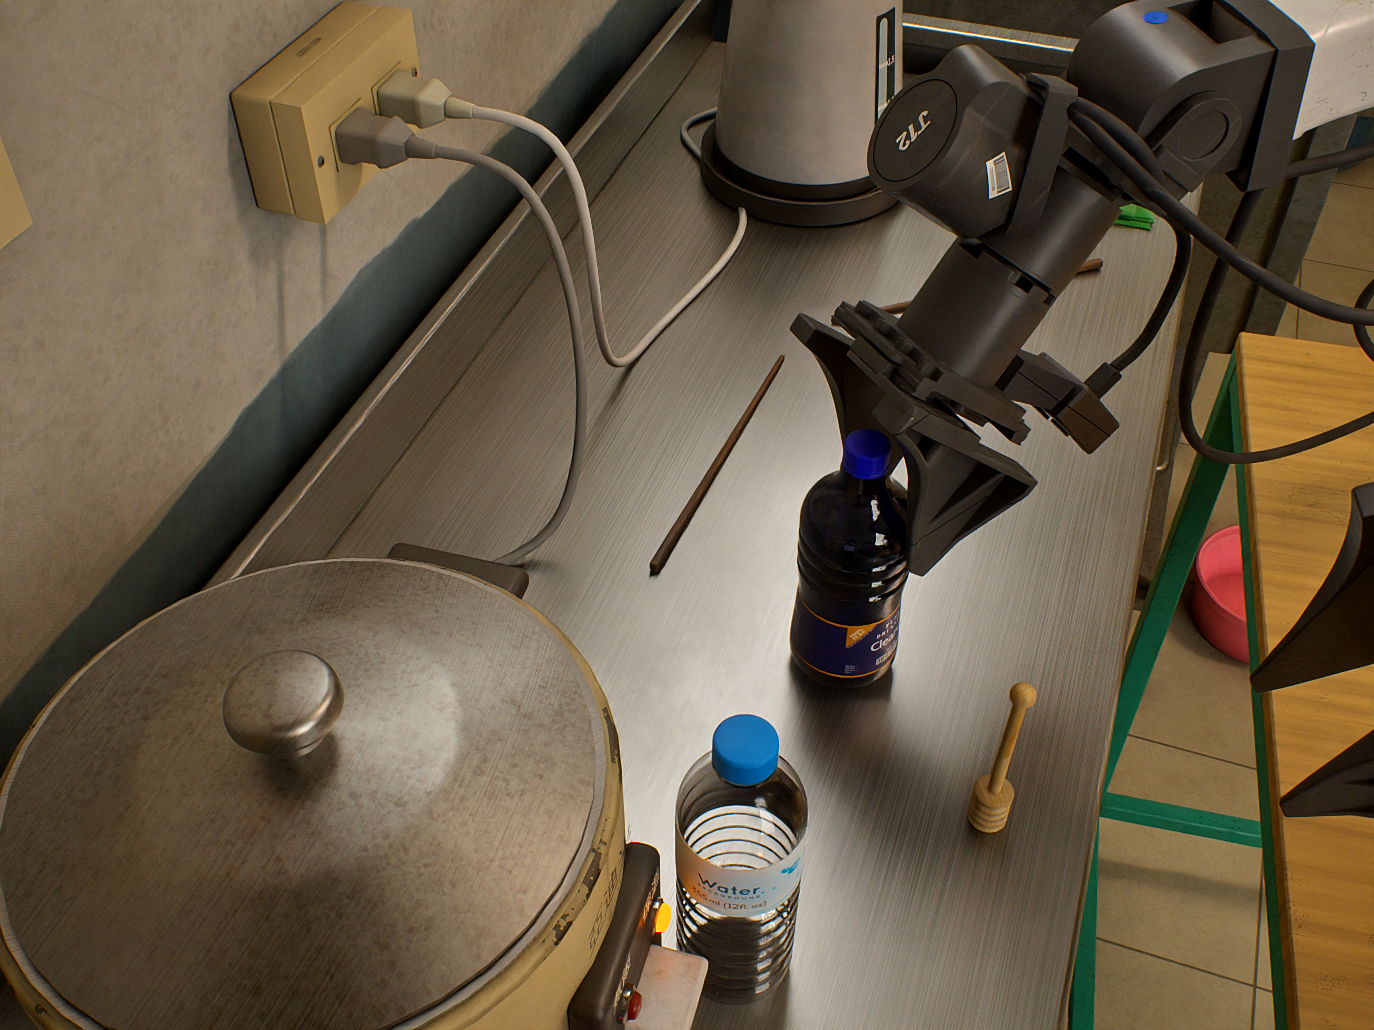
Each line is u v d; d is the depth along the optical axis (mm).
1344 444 1010
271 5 732
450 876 488
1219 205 1331
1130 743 1755
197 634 566
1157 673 1836
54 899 486
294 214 756
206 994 461
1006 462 673
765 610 825
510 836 502
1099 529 875
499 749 524
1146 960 1543
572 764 531
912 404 619
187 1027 457
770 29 1038
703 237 1111
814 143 1084
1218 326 1418
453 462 918
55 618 684
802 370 989
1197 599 1873
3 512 632
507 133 1048
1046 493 898
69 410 658
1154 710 1792
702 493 891
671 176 1177
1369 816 602
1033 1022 643
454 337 956
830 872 699
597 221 1127
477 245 1045
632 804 727
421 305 980
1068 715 770
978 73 585
